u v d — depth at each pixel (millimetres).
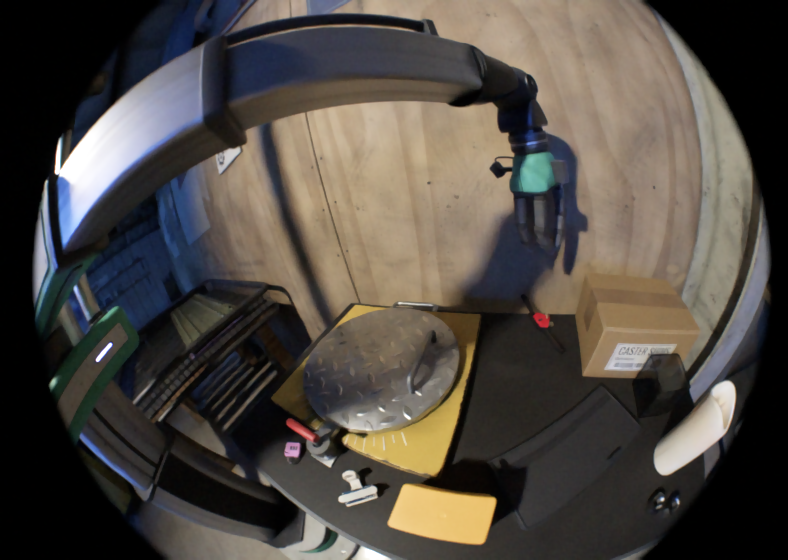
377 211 559
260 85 76
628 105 163
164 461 151
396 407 287
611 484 85
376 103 404
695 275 192
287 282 913
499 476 171
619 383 212
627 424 138
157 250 2709
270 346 928
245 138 122
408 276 626
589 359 251
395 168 480
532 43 195
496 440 231
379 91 135
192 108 55
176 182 1139
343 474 205
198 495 175
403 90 141
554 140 306
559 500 106
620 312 220
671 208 205
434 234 530
